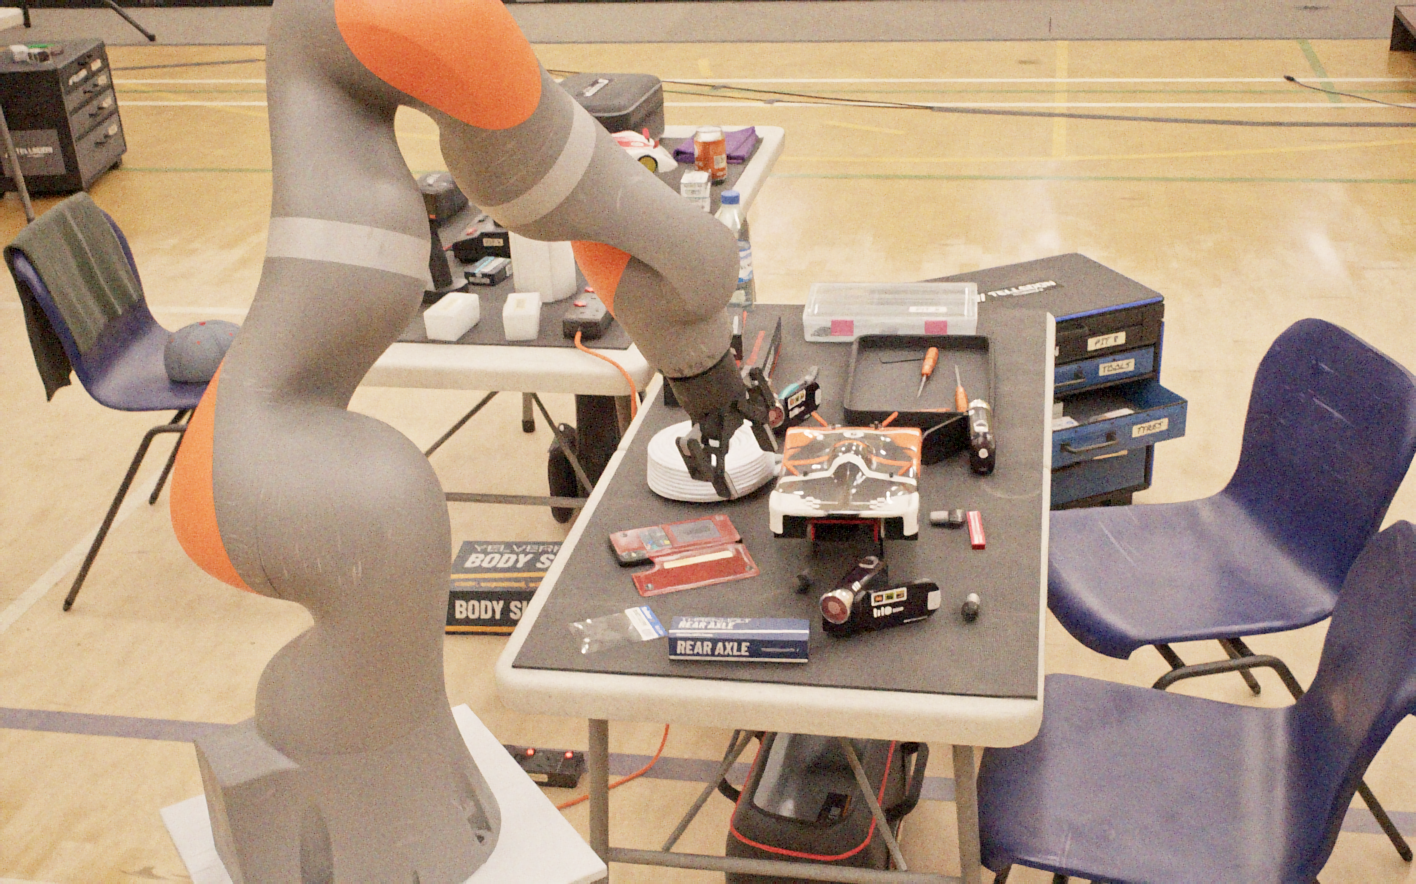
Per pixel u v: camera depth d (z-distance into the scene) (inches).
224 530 54.32
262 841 58.30
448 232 130.55
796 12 352.84
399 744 58.14
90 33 366.58
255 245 225.75
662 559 81.17
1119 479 144.81
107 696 126.96
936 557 80.80
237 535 54.10
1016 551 80.98
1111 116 265.25
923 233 217.81
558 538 146.60
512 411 171.90
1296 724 85.42
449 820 60.10
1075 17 335.59
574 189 60.91
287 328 54.41
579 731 120.07
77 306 131.95
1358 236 209.19
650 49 327.03
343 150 54.99
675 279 64.09
